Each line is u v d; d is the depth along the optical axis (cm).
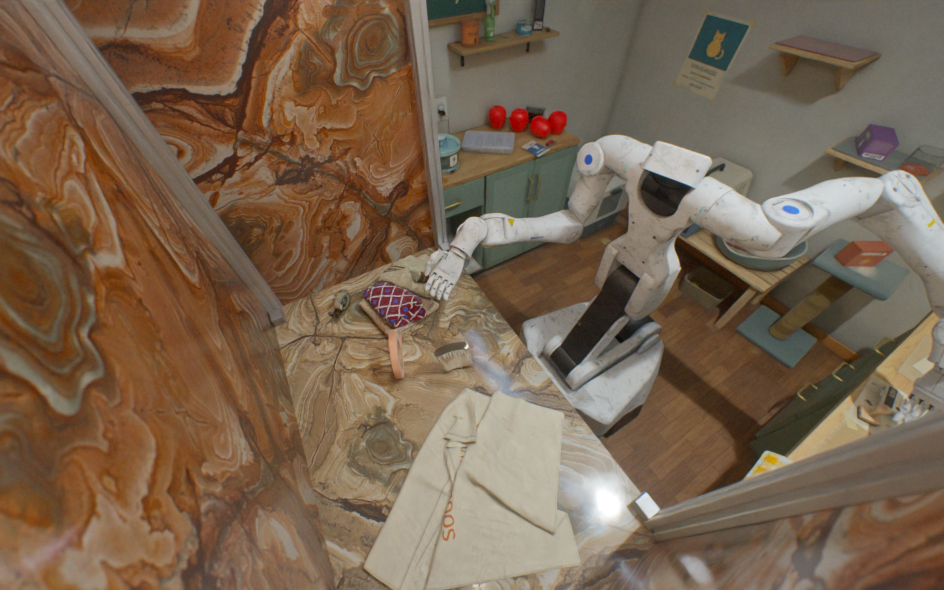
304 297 119.5
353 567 71.4
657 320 204.1
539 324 159.0
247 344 80.4
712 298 201.9
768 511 44.7
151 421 39.6
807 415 129.2
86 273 39.8
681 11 188.3
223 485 47.6
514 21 172.4
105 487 30.6
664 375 181.2
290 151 86.6
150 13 60.4
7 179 34.8
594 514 76.7
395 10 78.4
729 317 190.2
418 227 125.2
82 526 27.3
